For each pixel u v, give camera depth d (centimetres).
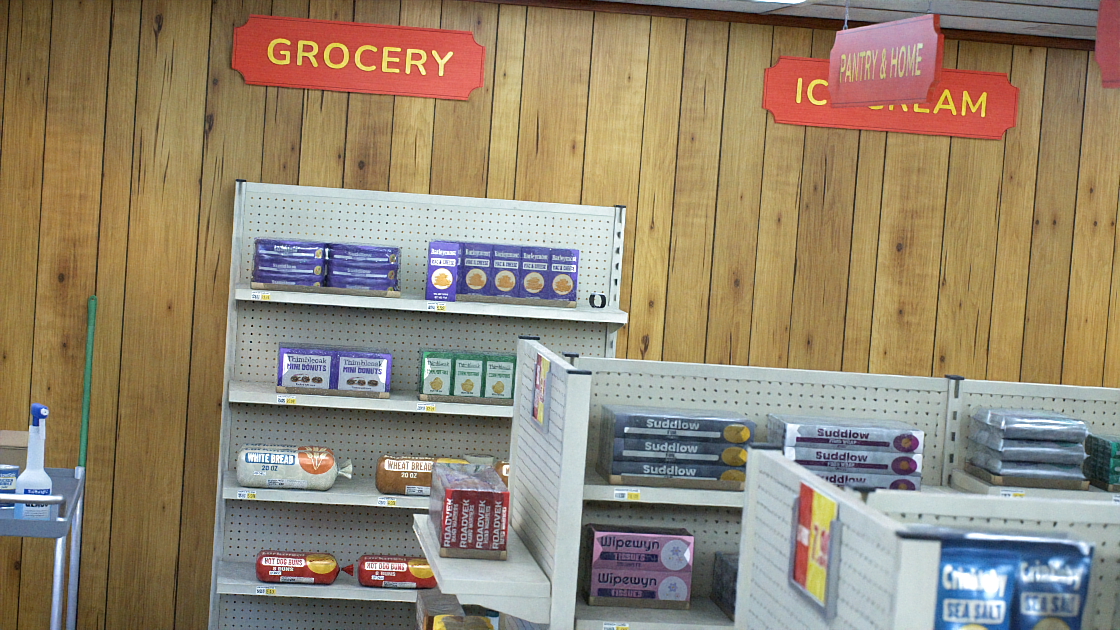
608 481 516.1
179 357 753.8
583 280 764.4
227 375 750.1
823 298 780.4
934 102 779.0
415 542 763.3
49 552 752.8
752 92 772.3
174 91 747.5
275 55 749.4
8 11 739.0
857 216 780.0
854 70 568.4
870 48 555.0
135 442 753.9
